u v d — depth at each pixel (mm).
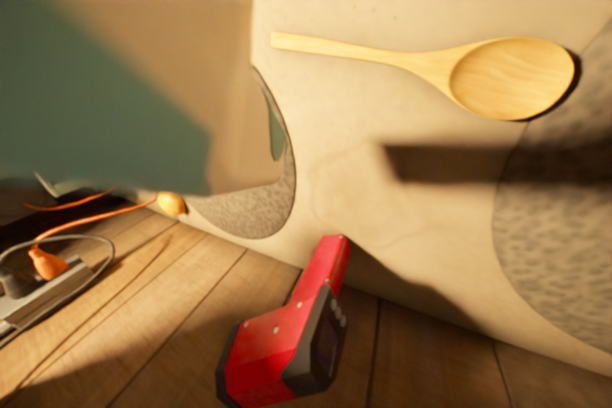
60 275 324
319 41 145
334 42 140
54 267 316
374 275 259
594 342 157
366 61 147
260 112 58
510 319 192
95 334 272
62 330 280
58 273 321
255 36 178
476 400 175
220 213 377
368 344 231
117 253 434
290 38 156
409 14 122
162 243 450
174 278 353
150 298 320
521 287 168
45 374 228
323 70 165
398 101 150
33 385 217
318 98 179
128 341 260
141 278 361
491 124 129
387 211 203
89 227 554
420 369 203
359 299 283
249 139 52
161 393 207
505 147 131
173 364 232
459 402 176
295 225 288
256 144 59
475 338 221
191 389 209
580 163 112
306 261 321
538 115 113
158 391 209
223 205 356
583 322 154
